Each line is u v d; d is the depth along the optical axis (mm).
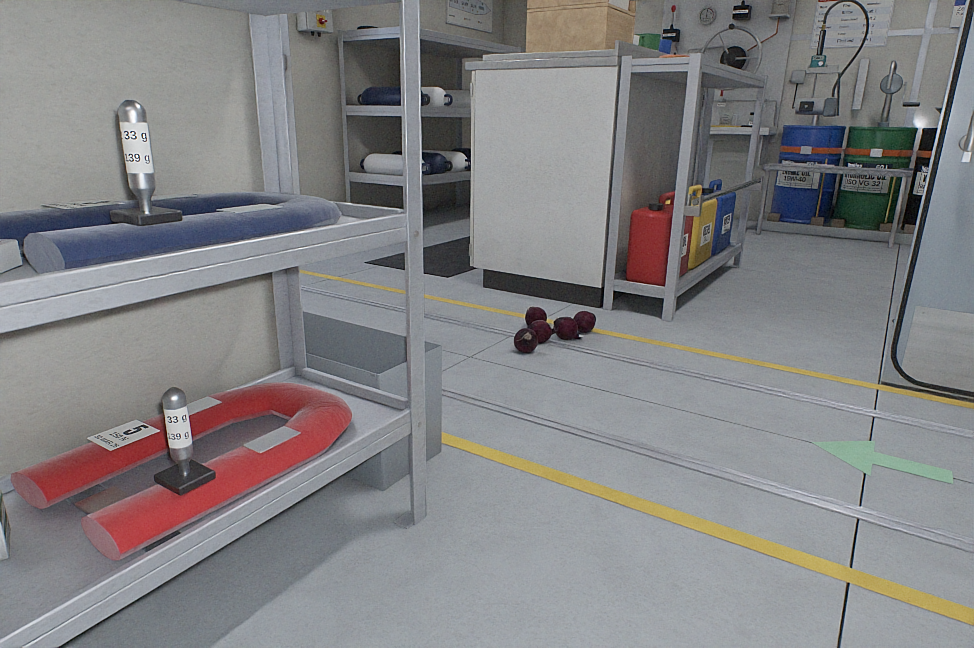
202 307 1057
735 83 2618
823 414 1557
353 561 1015
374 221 887
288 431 910
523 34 5243
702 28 4487
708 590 966
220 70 1008
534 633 879
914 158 4030
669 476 1274
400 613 911
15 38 776
